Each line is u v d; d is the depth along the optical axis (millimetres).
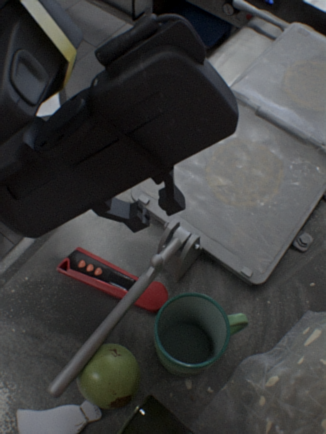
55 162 309
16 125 206
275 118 775
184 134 290
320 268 678
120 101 273
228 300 647
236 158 740
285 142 762
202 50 264
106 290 627
